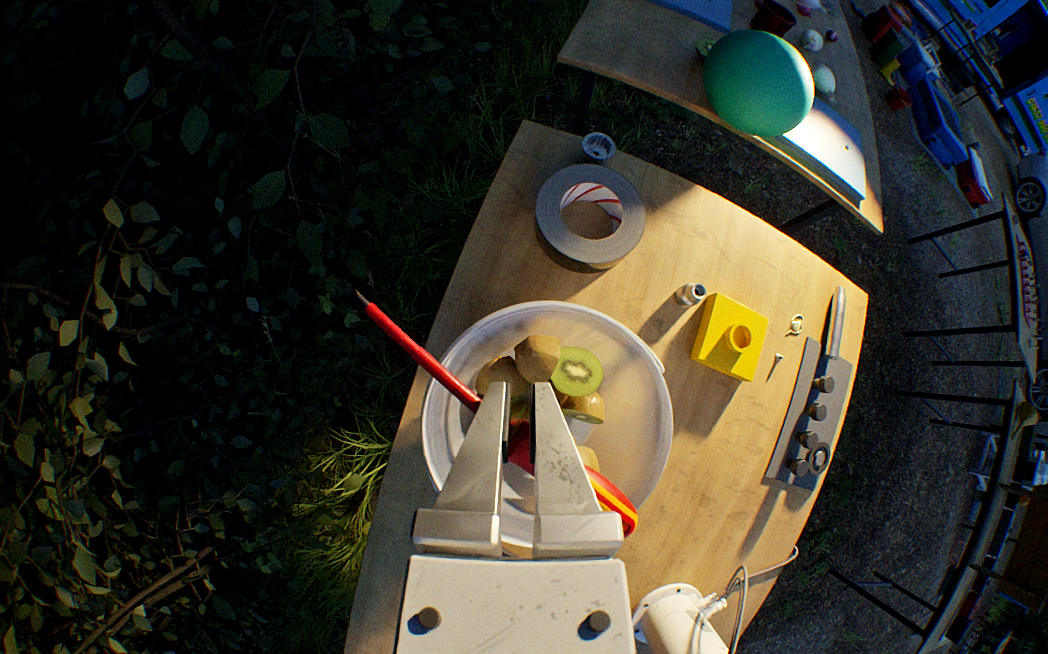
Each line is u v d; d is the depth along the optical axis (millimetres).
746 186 1173
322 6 312
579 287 443
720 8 419
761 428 448
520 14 939
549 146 440
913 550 1244
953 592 476
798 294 446
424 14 897
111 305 279
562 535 95
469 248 441
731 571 451
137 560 502
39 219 165
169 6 96
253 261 612
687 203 442
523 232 441
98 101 271
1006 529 399
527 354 346
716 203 443
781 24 374
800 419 444
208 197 624
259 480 731
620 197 392
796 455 445
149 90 539
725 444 447
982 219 643
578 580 82
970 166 1030
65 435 258
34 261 190
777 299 446
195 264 489
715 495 448
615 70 438
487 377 365
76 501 127
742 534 450
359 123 713
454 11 1098
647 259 443
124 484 474
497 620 73
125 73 185
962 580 470
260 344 856
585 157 406
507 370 367
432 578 81
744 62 296
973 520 1207
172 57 207
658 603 433
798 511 451
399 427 443
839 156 426
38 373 153
